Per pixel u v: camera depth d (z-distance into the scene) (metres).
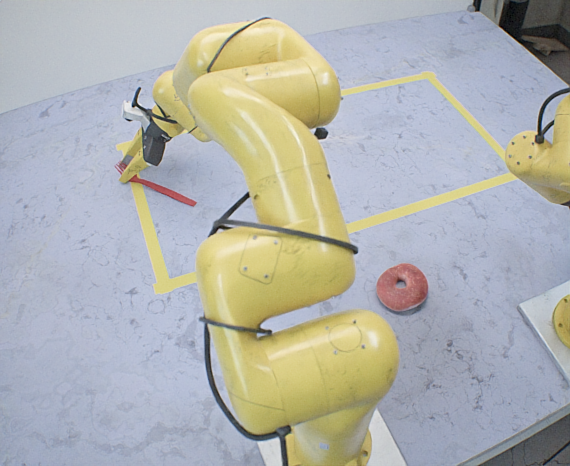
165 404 0.810
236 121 0.535
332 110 0.625
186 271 0.975
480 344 0.872
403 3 1.534
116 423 0.787
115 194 1.101
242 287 0.498
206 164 1.155
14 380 0.826
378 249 1.005
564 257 0.987
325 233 0.524
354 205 1.076
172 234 1.031
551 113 1.282
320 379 0.500
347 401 0.516
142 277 0.966
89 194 1.102
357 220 1.051
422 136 1.213
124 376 0.840
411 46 1.469
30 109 1.305
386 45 1.469
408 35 1.509
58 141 1.217
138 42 1.325
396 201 1.083
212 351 0.871
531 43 2.938
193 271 0.975
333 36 1.498
